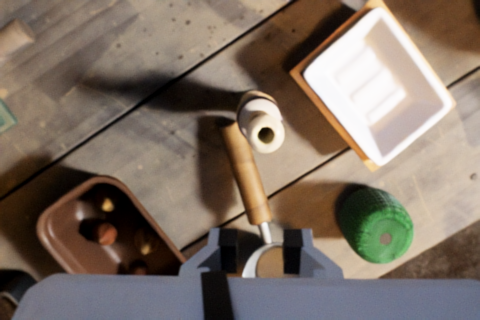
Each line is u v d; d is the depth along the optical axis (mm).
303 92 445
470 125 461
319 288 189
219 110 448
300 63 402
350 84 422
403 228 422
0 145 451
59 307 182
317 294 186
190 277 197
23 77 433
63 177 463
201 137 455
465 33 434
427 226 492
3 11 415
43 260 489
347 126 405
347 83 422
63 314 179
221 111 448
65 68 431
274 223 485
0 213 472
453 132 462
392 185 477
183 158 461
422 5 425
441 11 427
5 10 414
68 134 450
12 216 473
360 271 505
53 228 436
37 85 435
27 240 482
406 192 480
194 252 492
